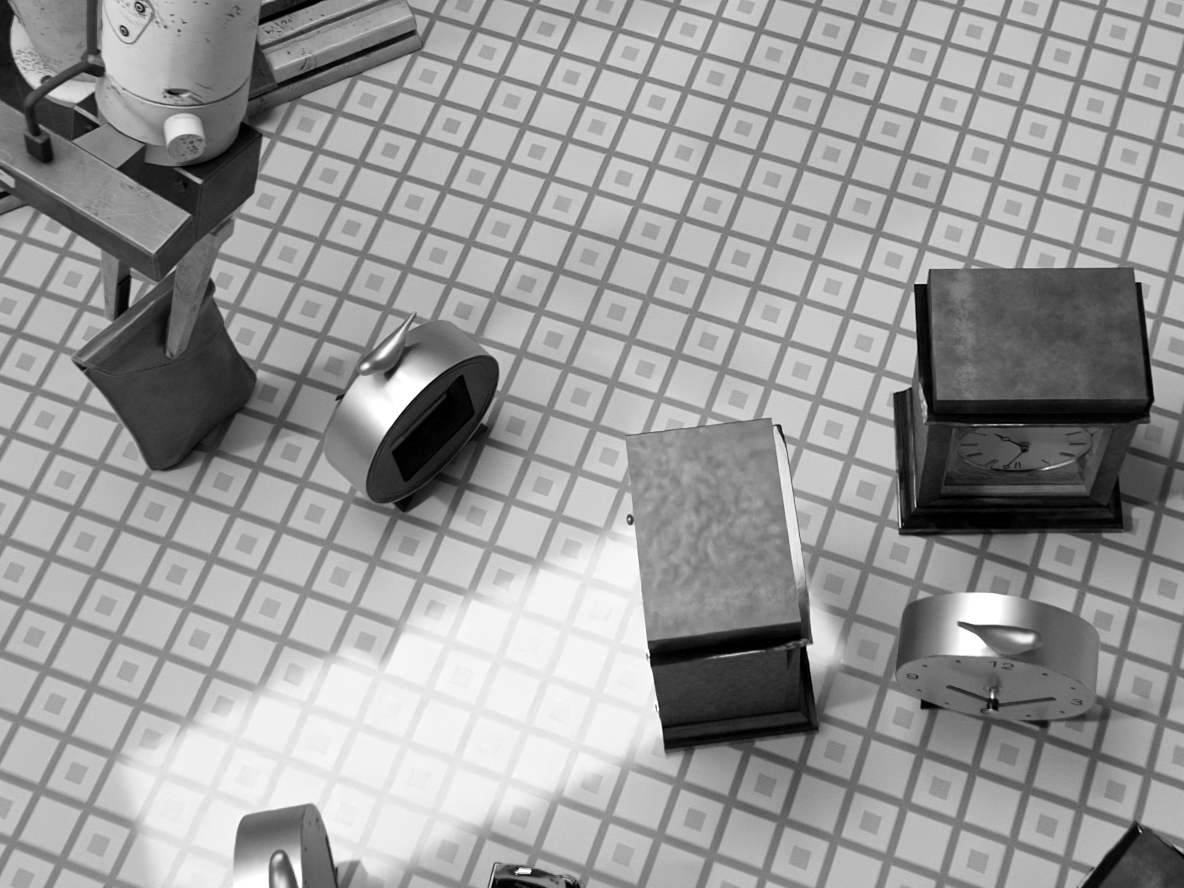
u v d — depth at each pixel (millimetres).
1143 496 1246
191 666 1206
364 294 1326
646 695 1192
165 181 1037
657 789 1165
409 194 1362
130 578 1234
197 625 1218
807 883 1137
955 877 1137
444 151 1378
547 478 1260
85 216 974
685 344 1303
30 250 1347
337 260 1338
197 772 1175
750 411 1279
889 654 1200
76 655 1211
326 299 1324
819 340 1302
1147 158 1363
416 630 1214
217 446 1275
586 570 1230
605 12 1431
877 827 1151
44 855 1154
